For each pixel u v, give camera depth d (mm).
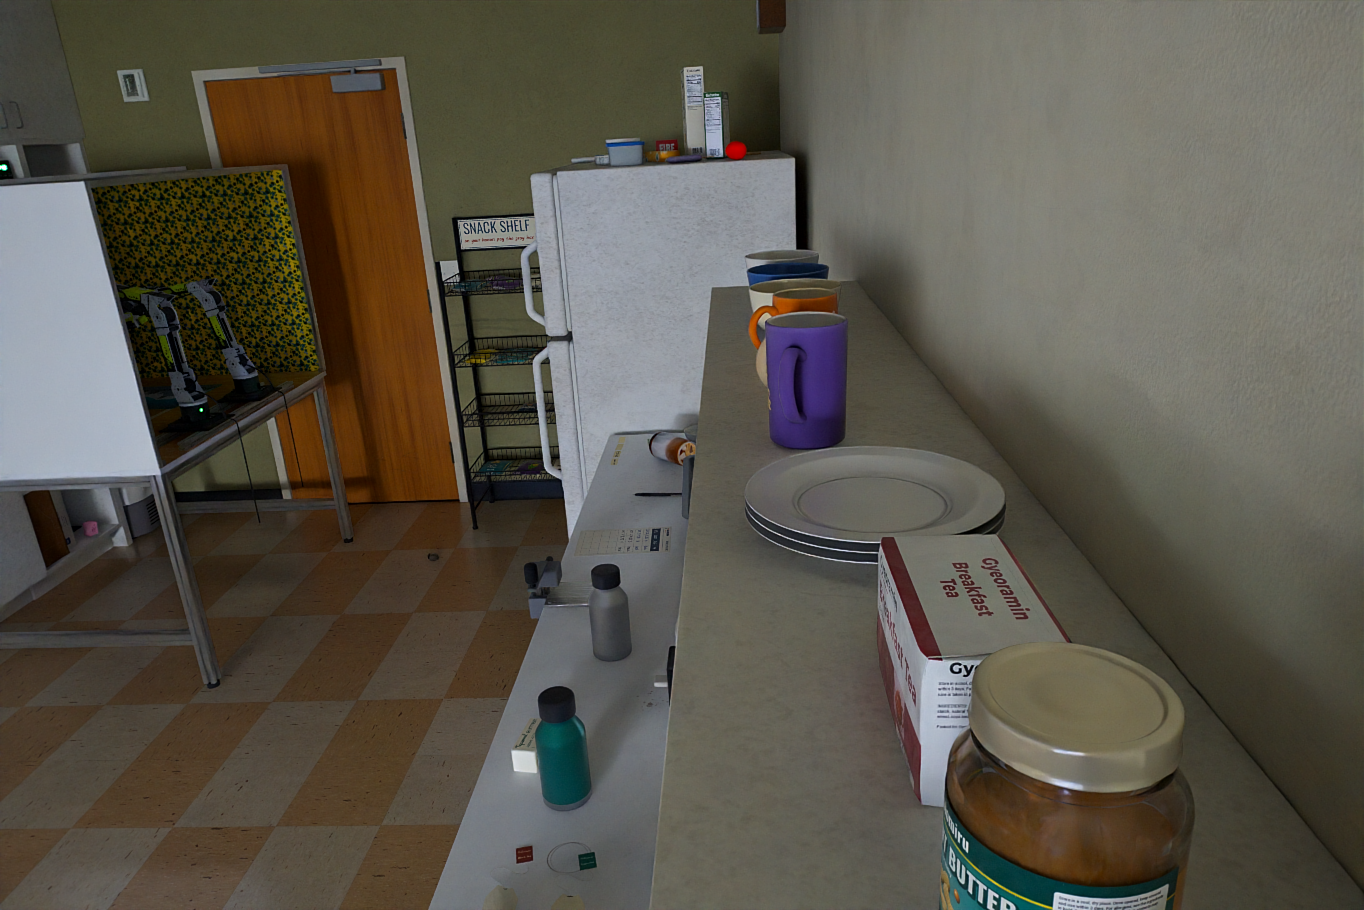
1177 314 495
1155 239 517
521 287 4499
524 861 1197
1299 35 381
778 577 635
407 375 4680
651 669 1608
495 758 1402
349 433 4802
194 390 3299
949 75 979
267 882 2414
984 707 298
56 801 2771
